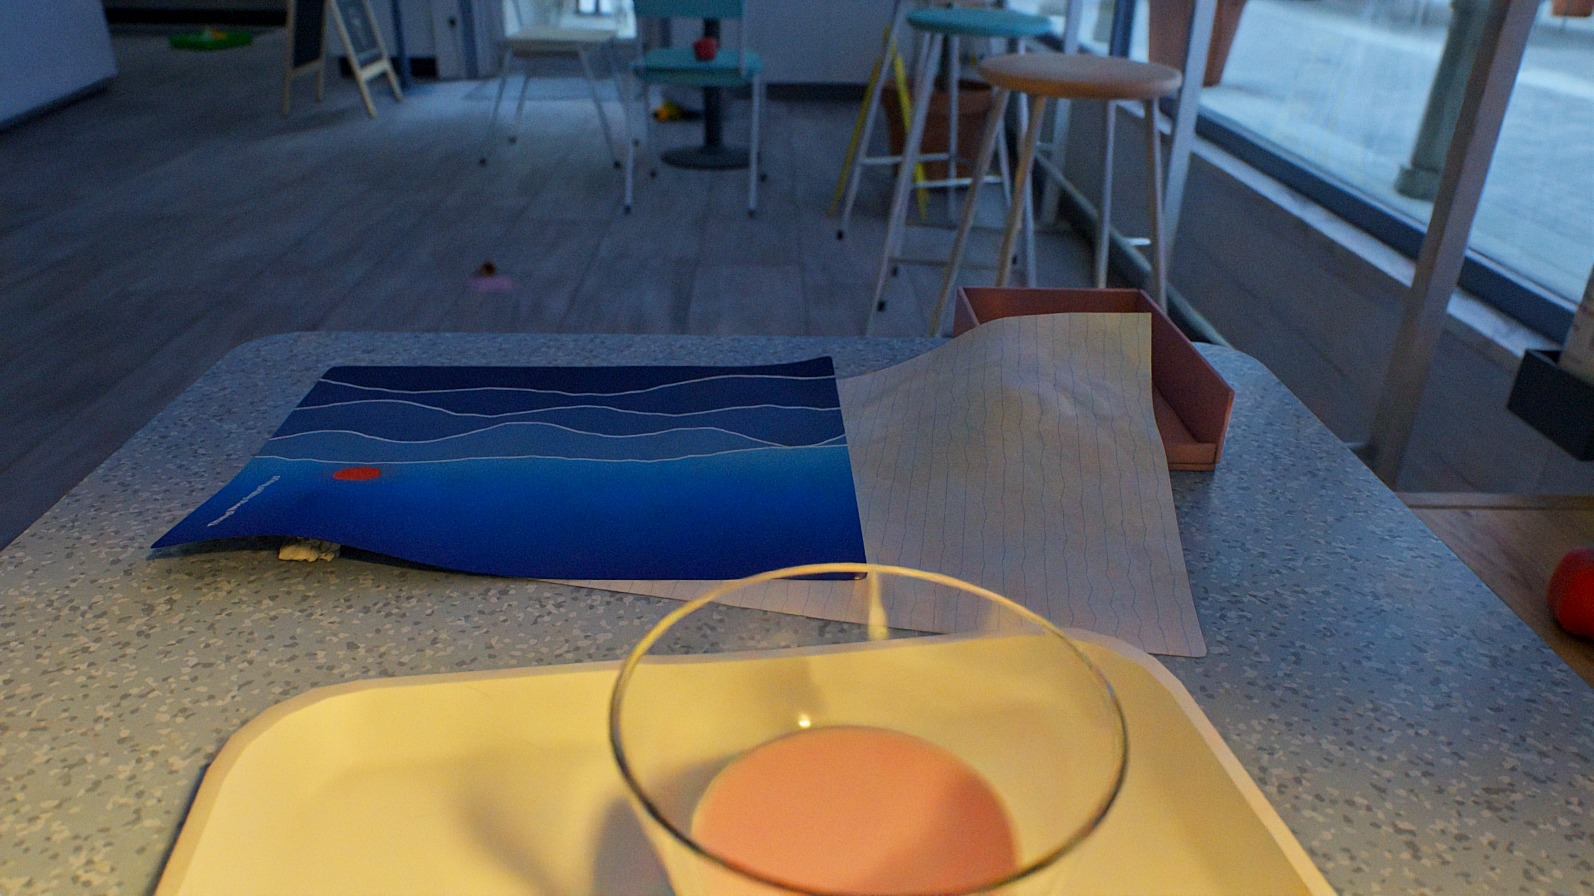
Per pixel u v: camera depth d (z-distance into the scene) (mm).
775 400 590
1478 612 431
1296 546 472
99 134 4716
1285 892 287
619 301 2943
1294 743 362
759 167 4355
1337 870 315
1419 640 414
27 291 2933
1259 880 295
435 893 298
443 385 600
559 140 4739
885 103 4004
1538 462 1491
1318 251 2095
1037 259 3356
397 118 5122
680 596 429
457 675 350
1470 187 1465
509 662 391
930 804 265
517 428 555
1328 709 378
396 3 5556
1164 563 449
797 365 627
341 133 4805
